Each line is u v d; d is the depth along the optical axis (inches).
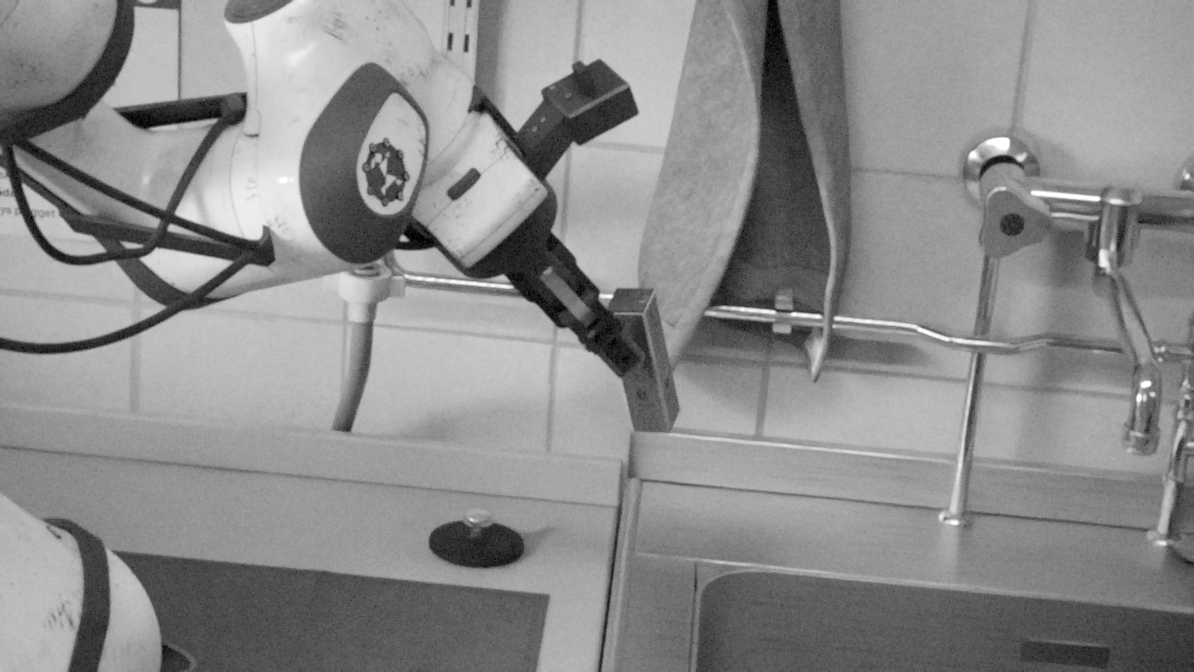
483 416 83.91
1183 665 79.23
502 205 63.65
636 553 79.34
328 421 84.28
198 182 61.90
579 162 80.84
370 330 76.56
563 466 81.43
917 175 80.40
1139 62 78.76
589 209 81.34
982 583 79.26
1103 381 82.29
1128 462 83.16
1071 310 81.55
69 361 84.11
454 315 82.79
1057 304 81.51
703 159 78.18
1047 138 79.73
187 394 84.26
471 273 67.31
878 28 78.87
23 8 53.75
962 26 78.70
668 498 82.70
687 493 83.10
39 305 83.51
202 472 81.90
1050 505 83.12
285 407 84.21
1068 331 81.79
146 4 79.82
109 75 56.29
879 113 79.77
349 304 82.88
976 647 79.42
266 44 61.59
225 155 61.66
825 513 82.59
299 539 78.52
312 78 61.29
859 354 82.45
